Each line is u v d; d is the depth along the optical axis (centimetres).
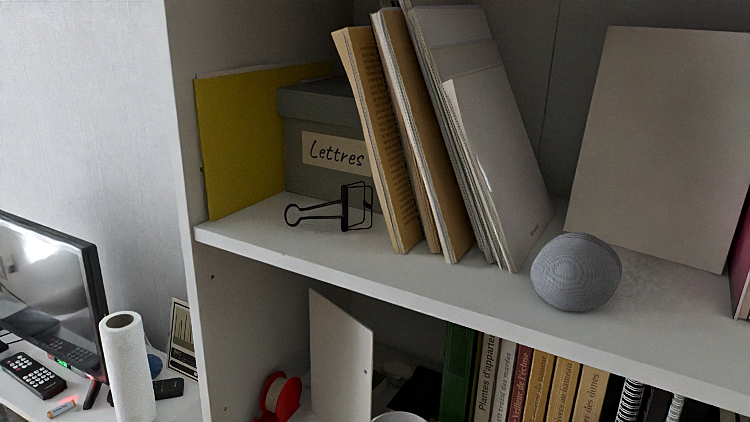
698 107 48.0
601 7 59.1
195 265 57.8
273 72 61.4
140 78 104.6
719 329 40.6
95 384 109.6
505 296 44.4
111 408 106.4
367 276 47.0
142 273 125.6
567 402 57.4
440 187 49.0
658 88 49.8
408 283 46.0
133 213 119.9
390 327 88.9
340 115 58.7
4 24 121.9
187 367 114.6
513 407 62.7
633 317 41.9
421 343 86.7
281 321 74.4
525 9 63.1
